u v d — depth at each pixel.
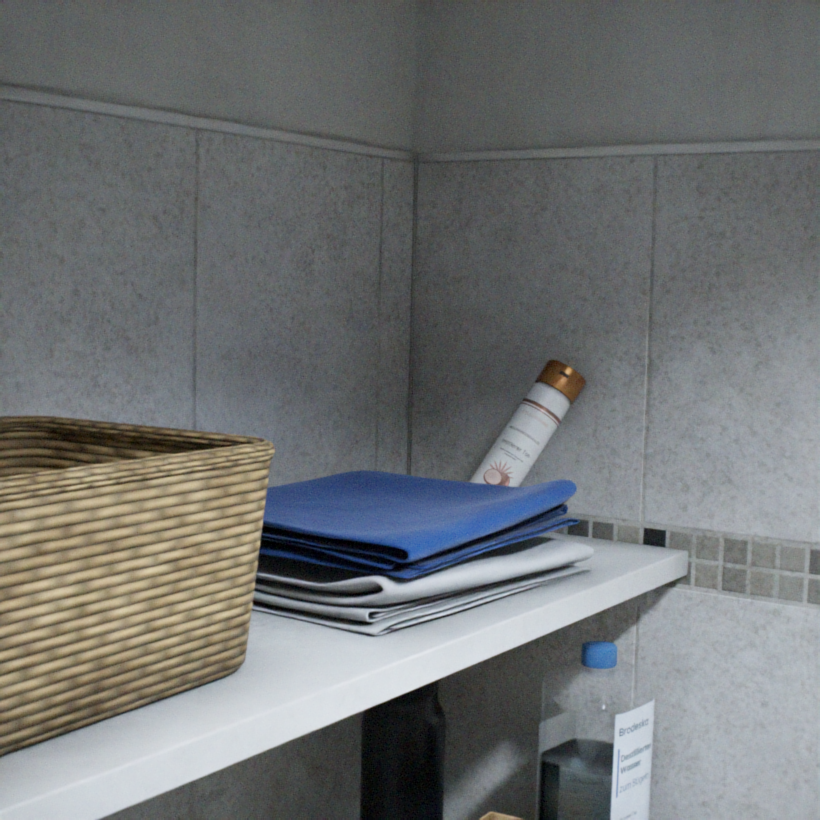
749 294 1.131
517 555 1.003
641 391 1.193
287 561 1.008
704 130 1.155
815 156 1.092
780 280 1.116
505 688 1.291
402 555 0.874
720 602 1.163
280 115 1.153
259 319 1.135
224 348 1.101
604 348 1.210
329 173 1.199
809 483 1.112
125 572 0.673
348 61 1.226
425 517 0.978
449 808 1.336
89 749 0.639
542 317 1.244
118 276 0.998
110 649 0.672
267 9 1.129
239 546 0.749
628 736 1.121
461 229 1.287
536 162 1.237
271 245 1.141
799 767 1.131
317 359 1.204
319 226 1.193
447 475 1.313
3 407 0.918
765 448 1.132
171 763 0.645
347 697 0.763
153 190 1.021
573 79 1.221
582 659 1.150
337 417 1.235
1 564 0.603
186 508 0.706
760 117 1.126
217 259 1.086
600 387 1.215
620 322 1.200
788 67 1.110
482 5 1.270
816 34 1.095
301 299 1.179
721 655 1.165
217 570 0.736
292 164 1.156
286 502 1.031
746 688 1.154
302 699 0.729
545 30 1.234
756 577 1.144
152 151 1.017
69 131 0.948
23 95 0.911
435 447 1.319
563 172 1.222
